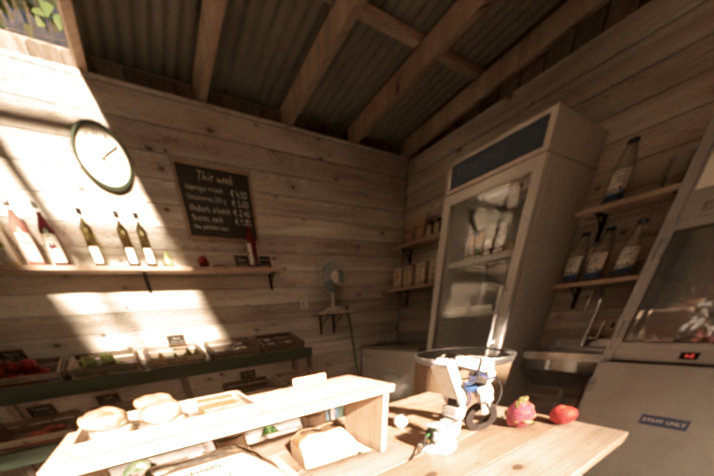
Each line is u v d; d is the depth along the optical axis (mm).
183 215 1788
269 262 2098
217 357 1956
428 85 1901
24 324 1620
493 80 1764
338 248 2416
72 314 1709
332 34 1376
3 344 1609
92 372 1606
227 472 545
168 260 1790
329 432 683
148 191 1664
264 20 1397
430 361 1503
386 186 2414
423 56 1562
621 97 1410
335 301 2609
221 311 2136
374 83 1818
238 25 1396
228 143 1763
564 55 1564
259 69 1648
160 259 1821
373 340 3042
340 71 1724
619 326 1296
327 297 2550
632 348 1275
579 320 1829
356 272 2600
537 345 2029
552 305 1921
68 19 1164
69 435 489
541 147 1299
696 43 1206
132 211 1663
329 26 1375
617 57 1382
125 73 1488
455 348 1845
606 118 1475
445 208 1743
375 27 1447
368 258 2606
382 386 629
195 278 1963
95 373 1624
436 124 2116
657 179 1402
